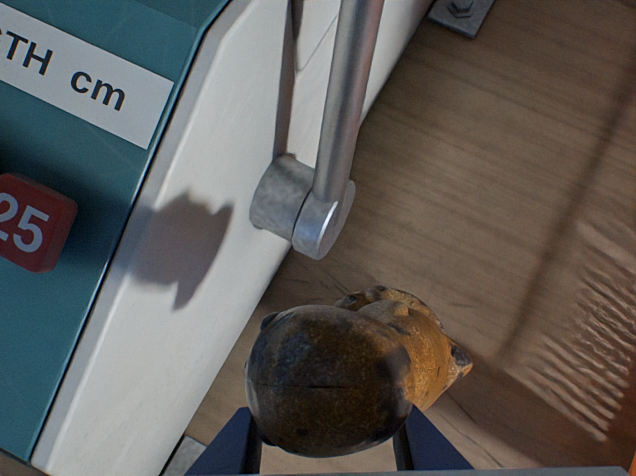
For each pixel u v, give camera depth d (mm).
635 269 461
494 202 476
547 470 146
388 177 482
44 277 286
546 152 488
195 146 284
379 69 476
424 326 245
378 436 178
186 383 394
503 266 462
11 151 288
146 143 276
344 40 293
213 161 305
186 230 310
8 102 287
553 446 425
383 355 176
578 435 427
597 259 463
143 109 276
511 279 459
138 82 276
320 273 461
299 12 320
